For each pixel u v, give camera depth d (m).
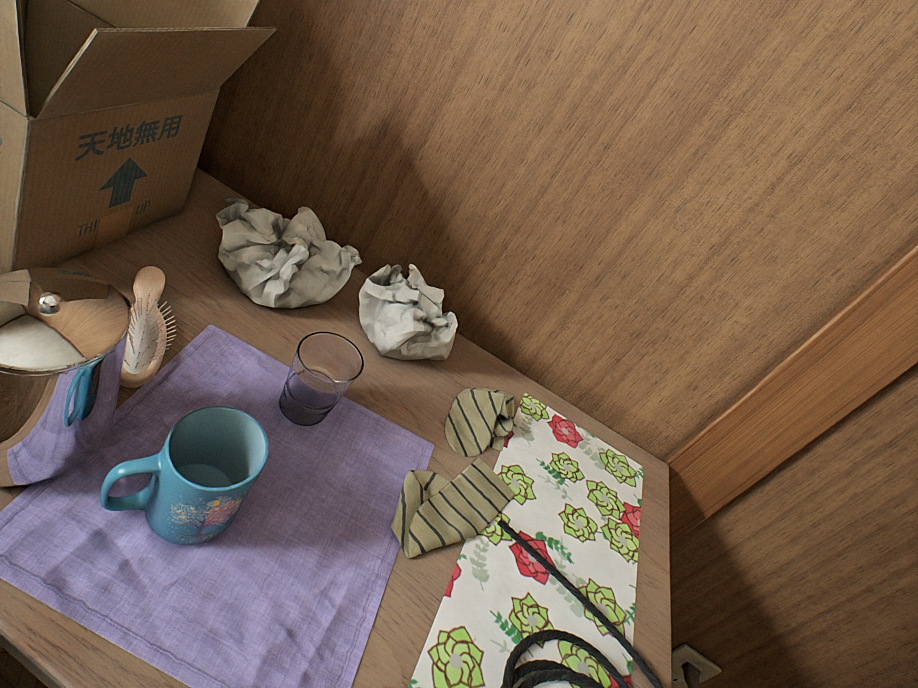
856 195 0.683
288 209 1.021
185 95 0.722
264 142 0.992
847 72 0.646
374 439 0.673
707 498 0.880
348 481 0.611
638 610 0.624
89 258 0.726
